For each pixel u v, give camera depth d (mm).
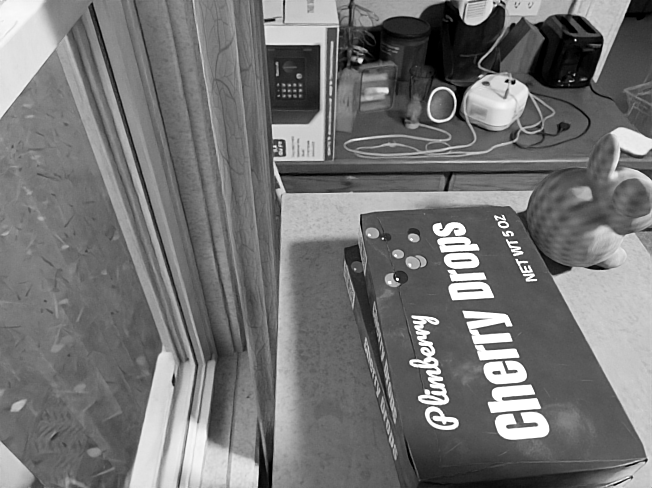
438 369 221
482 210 298
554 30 1586
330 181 1393
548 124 1475
